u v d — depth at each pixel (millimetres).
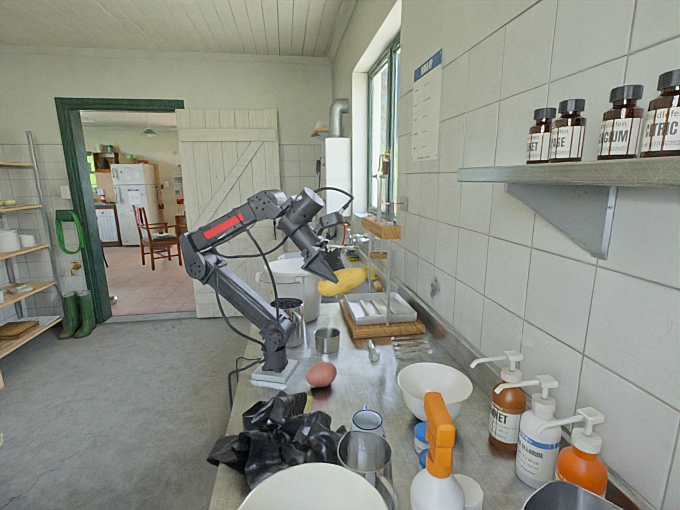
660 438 468
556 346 646
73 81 3069
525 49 693
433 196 1157
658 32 449
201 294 3553
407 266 1441
